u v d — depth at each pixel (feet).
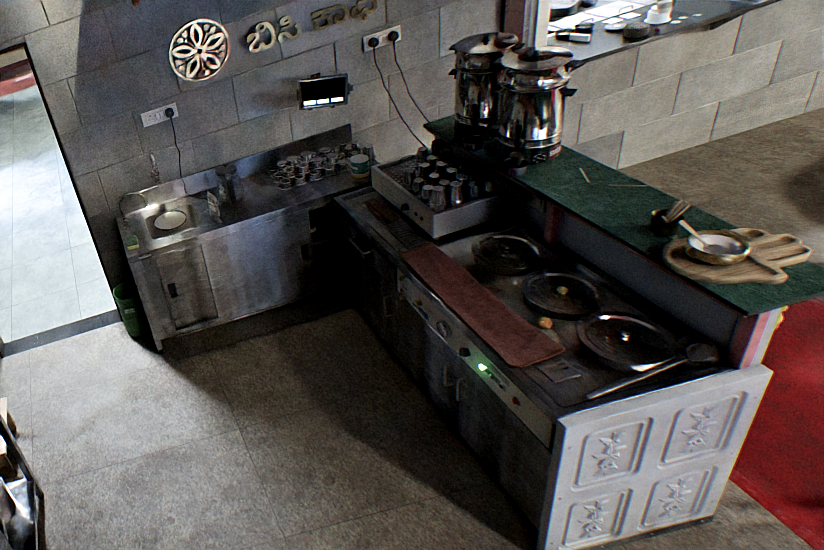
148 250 10.782
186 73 10.667
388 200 9.850
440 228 8.715
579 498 6.703
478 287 7.823
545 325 7.029
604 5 13.055
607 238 7.249
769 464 7.489
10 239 18.310
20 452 9.724
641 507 6.914
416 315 8.685
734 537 7.010
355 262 10.413
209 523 9.063
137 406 11.365
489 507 8.067
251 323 12.246
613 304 7.082
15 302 15.449
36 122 26.416
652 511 7.035
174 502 9.519
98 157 11.449
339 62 10.931
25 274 16.409
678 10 11.017
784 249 5.876
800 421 7.775
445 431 9.121
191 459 10.065
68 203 19.098
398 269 8.814
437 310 8.023
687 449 6.431
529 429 6.776
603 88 11.689
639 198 7.083
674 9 11.092
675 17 10.843
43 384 12.638
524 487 7.244
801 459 7.430
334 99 10.602
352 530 8.357
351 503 8.665
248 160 11.693
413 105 11.503
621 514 7.006
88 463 10.635
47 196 19.980
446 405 8.649
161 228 11.368
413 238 9.045
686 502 7.002
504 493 8.153
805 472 7.308
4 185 21.816
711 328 6.272
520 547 7.579
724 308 6.060
